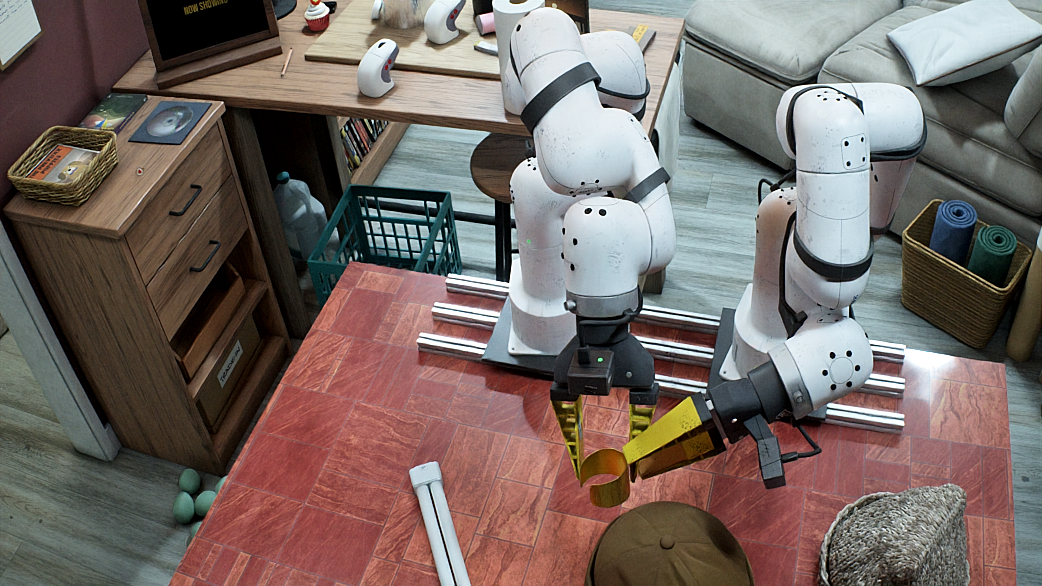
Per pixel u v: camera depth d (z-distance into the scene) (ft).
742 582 3.483
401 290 5.193
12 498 7.815
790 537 3.903
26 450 8.223
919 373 4.476
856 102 3.282
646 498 4.116
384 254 9.708
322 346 4.930
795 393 3.189
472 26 7.596
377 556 3.996
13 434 8.375
